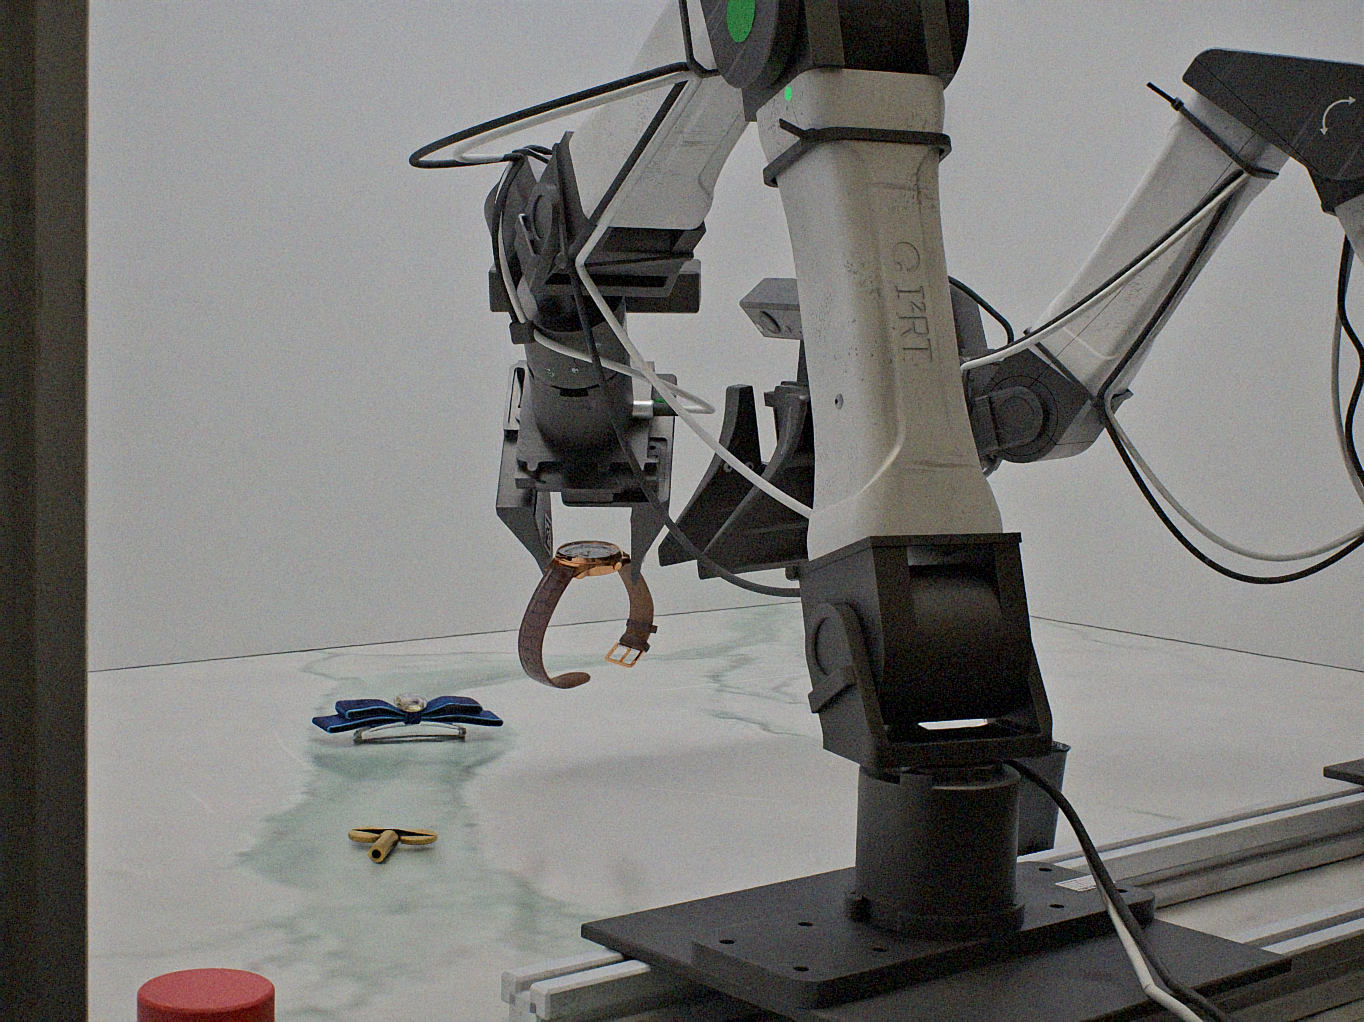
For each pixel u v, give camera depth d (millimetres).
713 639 1827
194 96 1612
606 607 1909
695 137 1043
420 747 1373
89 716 1440
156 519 1623
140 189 1591
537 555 1294
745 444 1373
